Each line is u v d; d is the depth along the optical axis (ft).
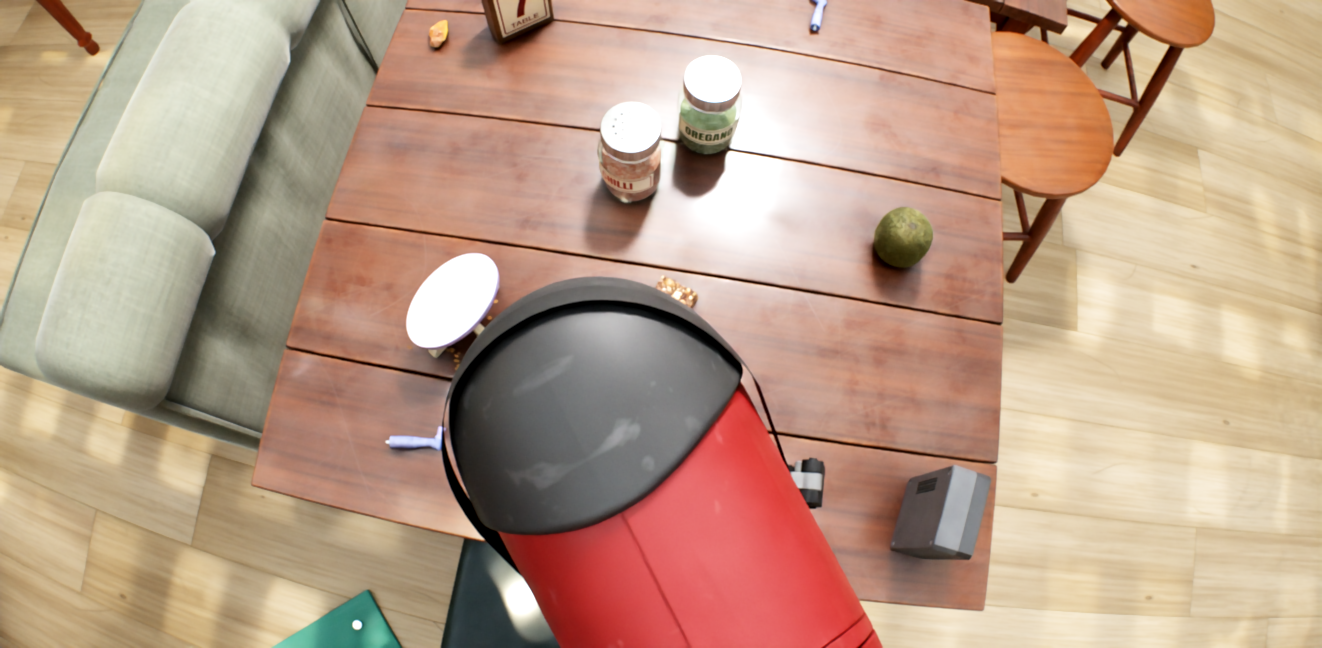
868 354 2.255
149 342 1.890
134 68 3.904
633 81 2.540
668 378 0.638
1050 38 5.685
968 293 2.322
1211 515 4.467
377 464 2.127
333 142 3.214
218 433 2.722
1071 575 4.361
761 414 2.195
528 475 0.621
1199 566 4.355
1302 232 5.207
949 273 2.342
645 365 0.635
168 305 1.949
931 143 2.490
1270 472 4.556
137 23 4.020
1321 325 4.937
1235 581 4.310
